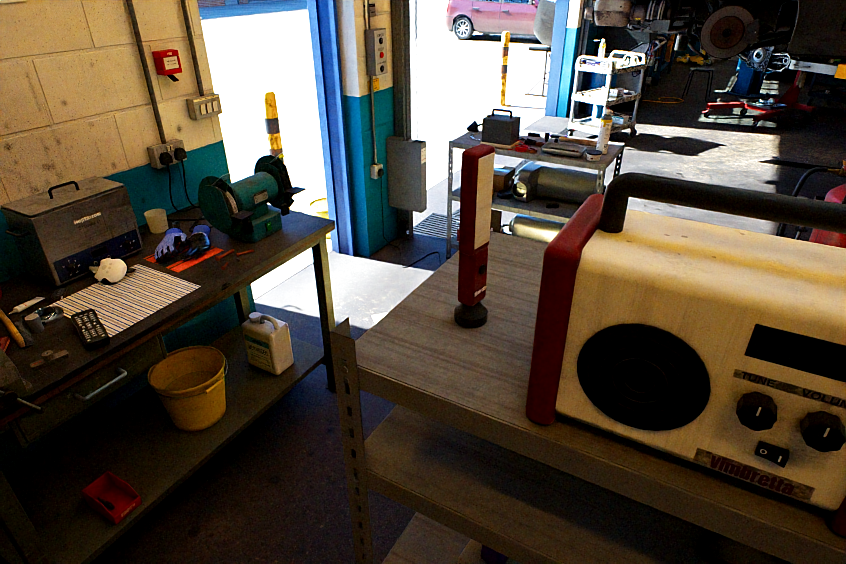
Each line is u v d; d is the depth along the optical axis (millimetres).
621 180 481
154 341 1708
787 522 469
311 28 3306
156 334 1674
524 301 779
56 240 1784
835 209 413
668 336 454
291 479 2262
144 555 1974
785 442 448
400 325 729
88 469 2061
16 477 2031
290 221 2315
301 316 3312
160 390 2072
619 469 524
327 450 2396
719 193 446
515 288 810
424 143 3702
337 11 3223
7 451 2071
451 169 3600
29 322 1596
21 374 1455
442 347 686
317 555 1970
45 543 1798
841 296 407
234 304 2916
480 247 676
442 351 679
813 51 3536
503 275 844
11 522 1456
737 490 498
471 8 14767
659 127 7062
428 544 999
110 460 2098
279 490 2215
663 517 680
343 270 3807
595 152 3153
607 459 530
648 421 499
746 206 438
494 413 585
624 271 455
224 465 2327
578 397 533
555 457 559
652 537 656
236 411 2325
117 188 1926
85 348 1553
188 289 1831
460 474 739
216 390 2187
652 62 7628
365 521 804
